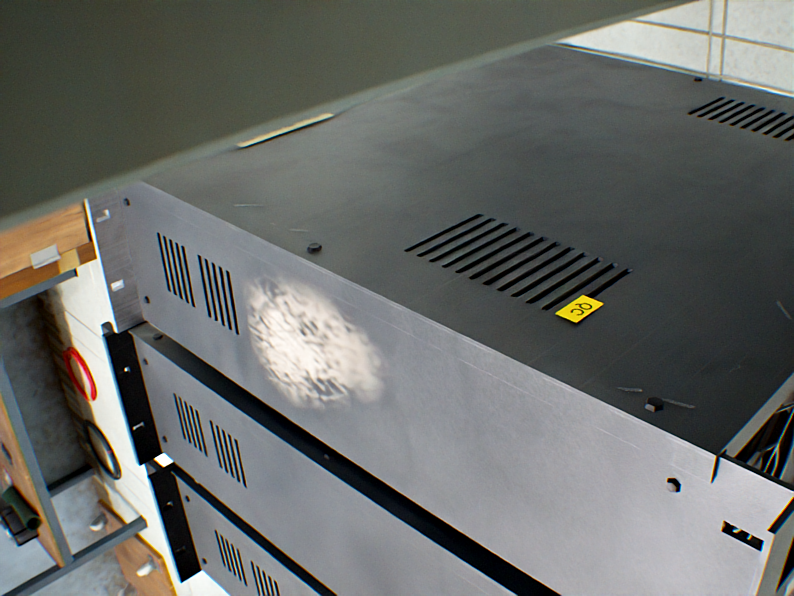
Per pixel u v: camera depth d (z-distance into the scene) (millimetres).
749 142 616
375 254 484
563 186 554
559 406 380
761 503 322
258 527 695
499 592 472
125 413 752
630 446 363
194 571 851
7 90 52
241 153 632
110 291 668
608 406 359
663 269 455
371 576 584
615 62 807
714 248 474
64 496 2906
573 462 393
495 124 661
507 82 757
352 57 72
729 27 744
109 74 57
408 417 475
